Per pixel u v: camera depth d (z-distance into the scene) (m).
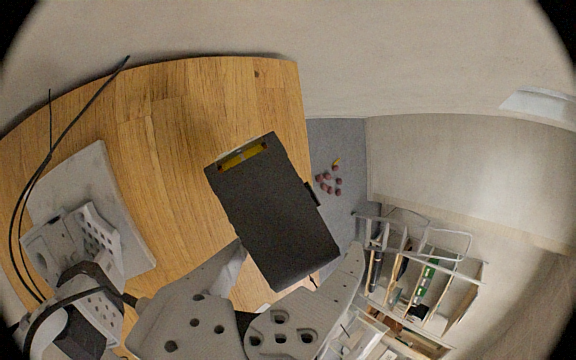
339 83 0.420
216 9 0.097
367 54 0.227
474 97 0.360
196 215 0.186
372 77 0.357
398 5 0.089
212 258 0.086
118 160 0.128
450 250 1.431
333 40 0.187
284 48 0.206
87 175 0.098
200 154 0.178
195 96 0.162
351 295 0.063
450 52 0.147
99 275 0.070
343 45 0.201
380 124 1.593
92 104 0.095
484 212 0.856
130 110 0.125
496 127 0.637
